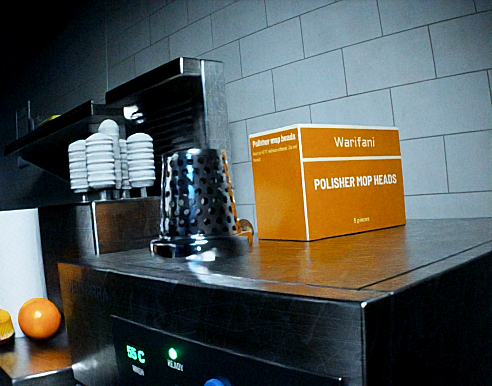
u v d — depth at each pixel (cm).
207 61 99.9
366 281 34.9
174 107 106.8
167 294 44.4
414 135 87.8
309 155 65.7
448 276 35.7
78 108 129.3
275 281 38.7
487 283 40.8
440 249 46.3
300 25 105.7
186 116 103.7
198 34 132.6
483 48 75.4
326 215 67.0
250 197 121.9
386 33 89.8
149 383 47.7
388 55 90.1
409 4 85.2
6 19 279.4
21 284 85.8
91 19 182.6
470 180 80.0
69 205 90.9
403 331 31.4
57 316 82.3
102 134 96.0
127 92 111.7
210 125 99.8
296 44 107.1
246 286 37.4
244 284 38.3
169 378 44.7
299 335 32.7
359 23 94.2
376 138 72.9
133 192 122.4
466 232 57.6
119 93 114.6
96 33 179.4
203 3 130.1
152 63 150.6
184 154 55.9
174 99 106.5
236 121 123.6
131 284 49.3
